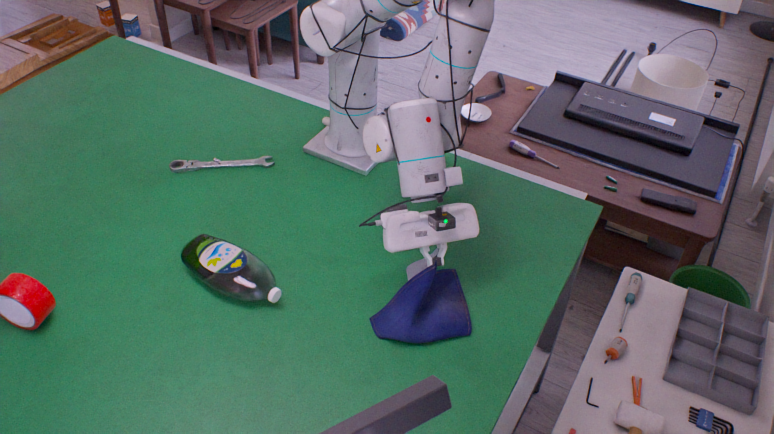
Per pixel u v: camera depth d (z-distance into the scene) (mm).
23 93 1988
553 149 2468
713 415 1478
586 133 2496
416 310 1334
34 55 3510
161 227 1572
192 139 1837
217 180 1708
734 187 2968
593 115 2530
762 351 1596
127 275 1456
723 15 4153
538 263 1519
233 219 1600
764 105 3536
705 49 3990
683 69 3473
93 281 1440
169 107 1952
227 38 3759
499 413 1229
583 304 2461
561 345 2319
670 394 1529
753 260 2658
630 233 2550
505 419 1835
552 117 2570
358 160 1757
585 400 1511
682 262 2264
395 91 3530
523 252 1544
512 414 1847
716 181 2301
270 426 1195
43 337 1326
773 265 2432
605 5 4410
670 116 2541
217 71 2112
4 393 1228
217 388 1251
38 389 1237
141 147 1803
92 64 2124
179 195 1660
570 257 1536
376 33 1591
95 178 1700
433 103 1325
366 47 1601
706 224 2181
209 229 1572
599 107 2574
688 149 2393
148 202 1637
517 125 2571
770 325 1689
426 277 1355
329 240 1556
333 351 1322
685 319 1693
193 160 1746
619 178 2349
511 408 1861
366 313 1396
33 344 1312
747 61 3894
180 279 1452
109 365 1281
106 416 1200
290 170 1747
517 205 1668
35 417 1194
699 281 2256
